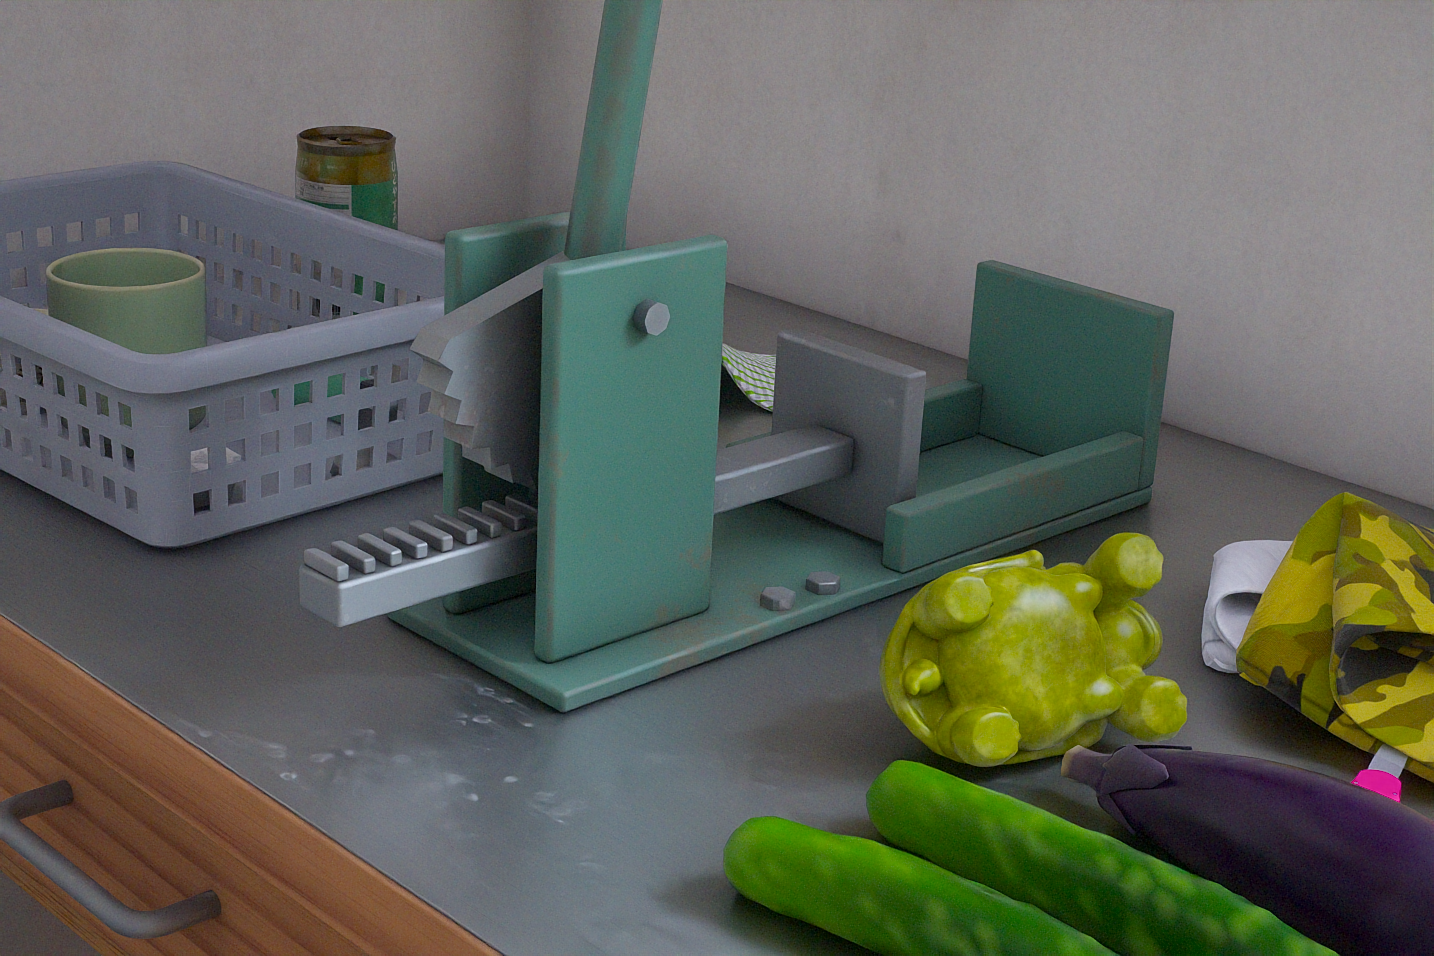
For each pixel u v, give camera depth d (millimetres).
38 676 811
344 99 1323
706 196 1321
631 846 687
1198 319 1085
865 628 851
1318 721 779
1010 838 656
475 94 1390
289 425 907
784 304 1276
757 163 1284
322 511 937
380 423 944
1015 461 1017
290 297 1103
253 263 1118
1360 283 1017
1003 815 662
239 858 728
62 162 1207
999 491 912
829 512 921
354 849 677
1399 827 629
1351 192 1011
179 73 1241
